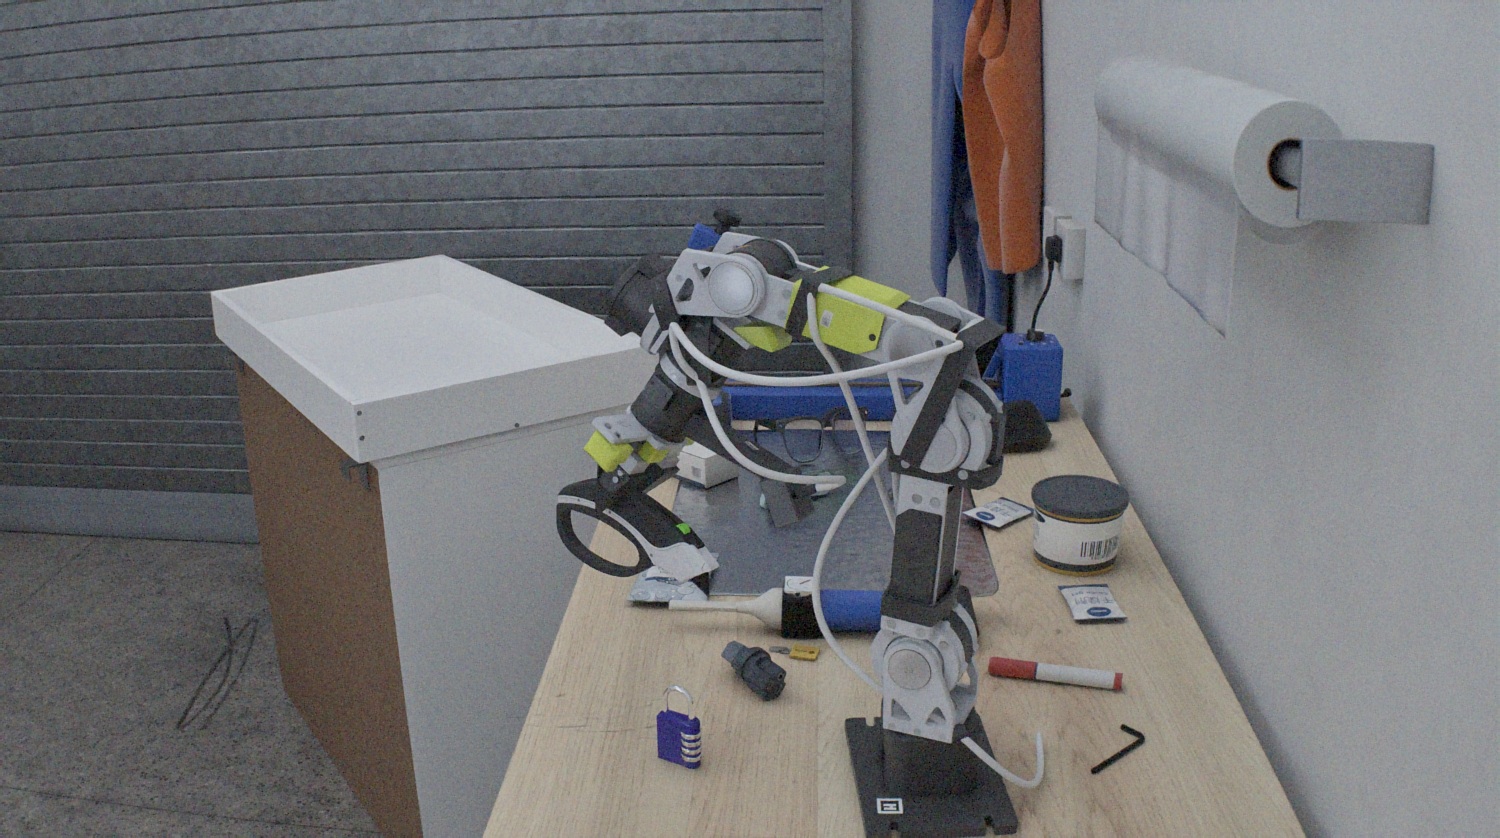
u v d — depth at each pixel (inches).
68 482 149.53
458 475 80.31
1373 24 36.31
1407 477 34.93
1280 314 46.41
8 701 114.15
